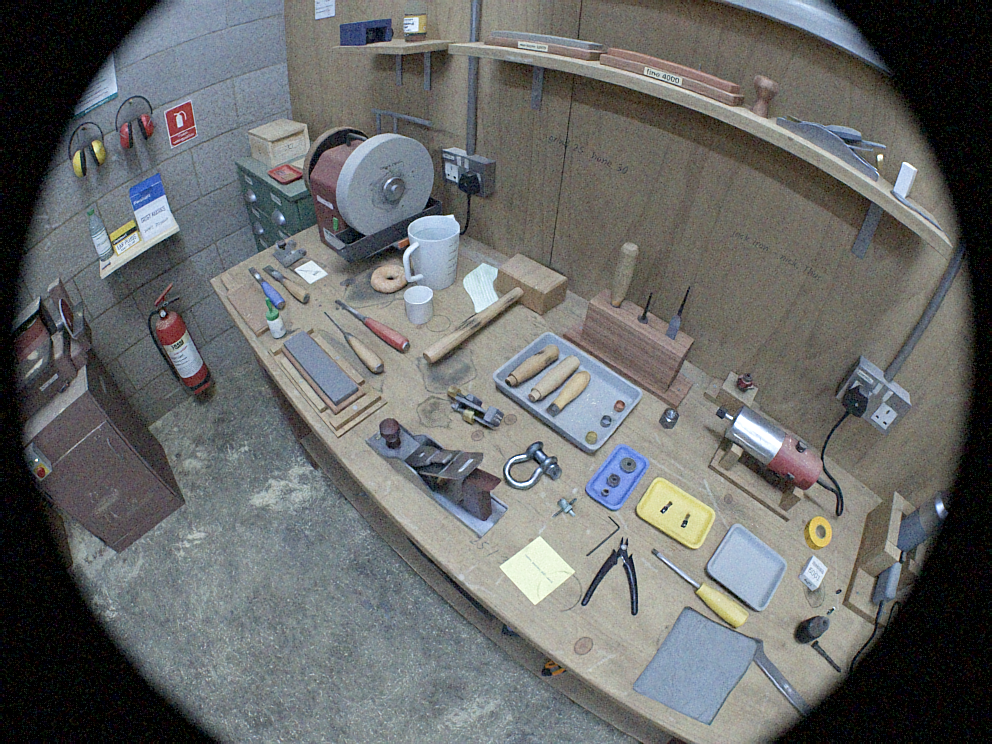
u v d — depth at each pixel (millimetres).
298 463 1611
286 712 893
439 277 948
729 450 634
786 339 660
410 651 1137
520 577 545
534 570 553
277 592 1219
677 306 810
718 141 578
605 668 445
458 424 727
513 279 925
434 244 879
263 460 1600
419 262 923
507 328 898
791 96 442
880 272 464
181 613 1056
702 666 425
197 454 1568
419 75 941
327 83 1221
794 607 472
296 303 928
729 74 495
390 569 1346
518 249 1046
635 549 575
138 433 1256
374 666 1082
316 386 735
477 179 950
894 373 486
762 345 705
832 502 603
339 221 966
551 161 840
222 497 1449
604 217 827
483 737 926
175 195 1285
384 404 743
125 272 1242
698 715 371
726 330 752
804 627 418
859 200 443
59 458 819
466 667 1111
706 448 703
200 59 1035
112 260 1084
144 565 1145
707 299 752
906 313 448
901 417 484
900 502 483
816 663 387
